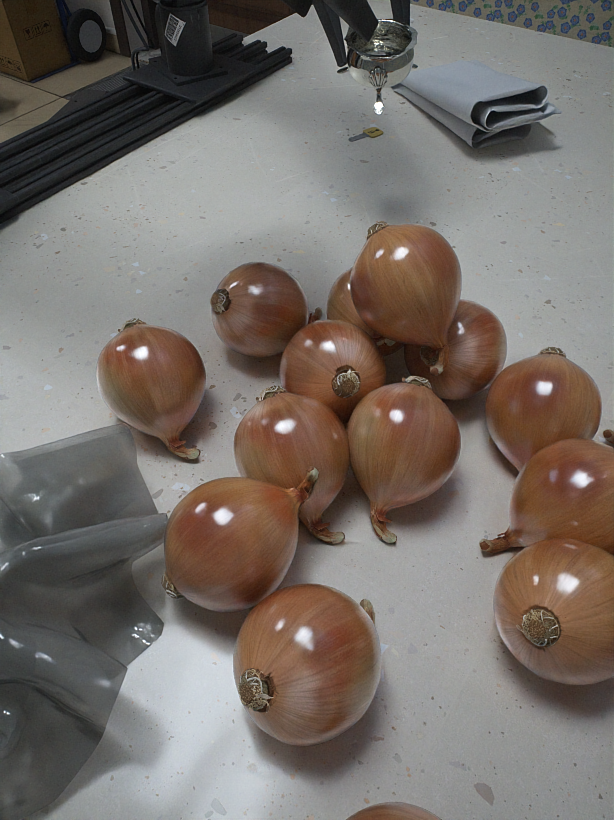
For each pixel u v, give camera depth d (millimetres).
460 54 987
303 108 862
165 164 762
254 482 375
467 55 985
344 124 831
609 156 773
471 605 397
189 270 624
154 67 889
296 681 296
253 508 355
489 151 782
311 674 296
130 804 326
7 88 2599
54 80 2650
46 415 500
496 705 358
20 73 2623
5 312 583
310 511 412
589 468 370
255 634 315
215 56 916
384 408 403
